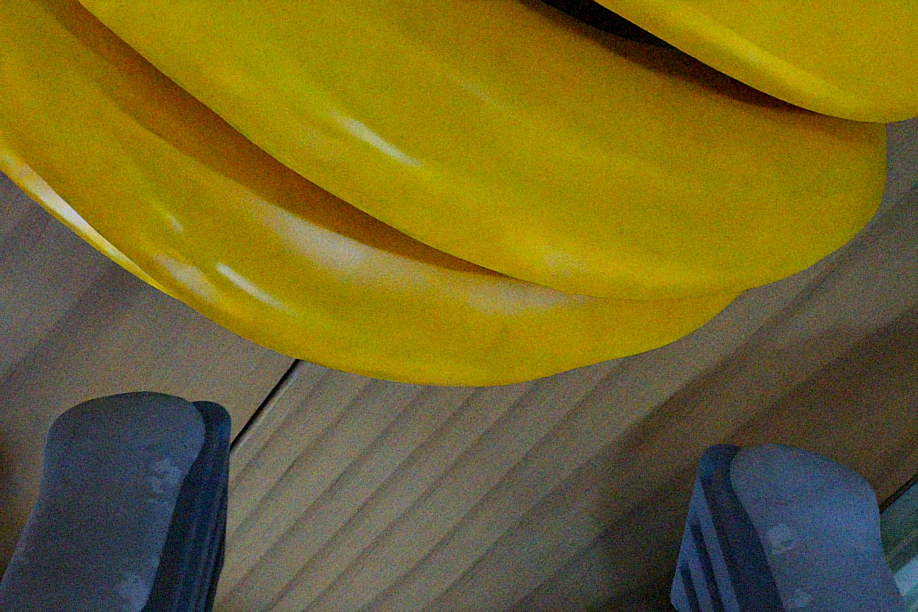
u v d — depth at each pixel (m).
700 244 0.214
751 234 0.219
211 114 0.216
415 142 0.192
